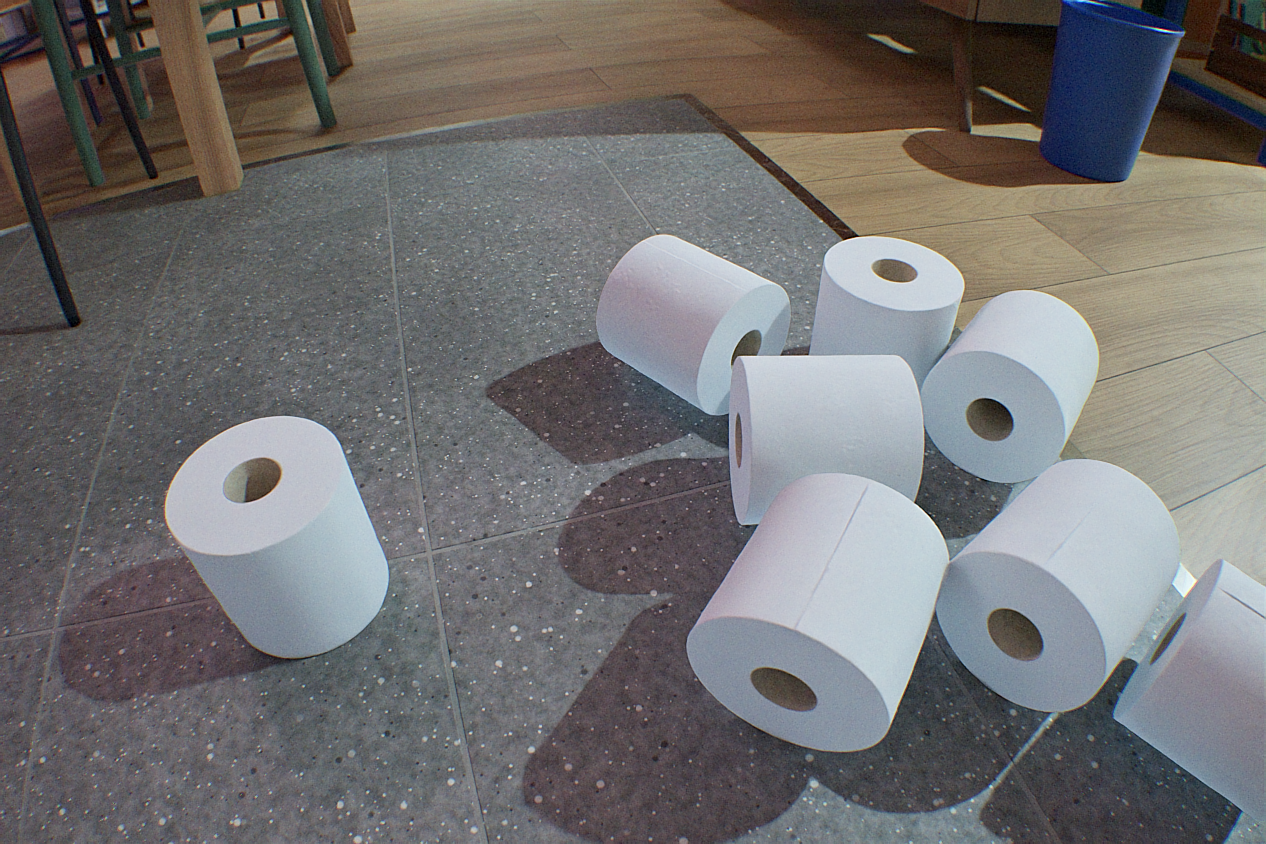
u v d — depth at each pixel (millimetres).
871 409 473
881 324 569
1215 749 323
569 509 561
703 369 571
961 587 424
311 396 664
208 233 931
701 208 929
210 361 709
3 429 633
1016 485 569
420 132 1168
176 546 528
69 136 1369
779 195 959
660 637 477
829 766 406
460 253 853
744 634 370
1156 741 358
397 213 941
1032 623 427
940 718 424
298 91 1415
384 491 575
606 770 408
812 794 393
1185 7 1255
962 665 451
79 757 390
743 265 823
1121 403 643
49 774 378
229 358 711
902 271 616
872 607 360
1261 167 1169
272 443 452
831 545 384
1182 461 583
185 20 855
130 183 1103
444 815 385
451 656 466
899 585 375
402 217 931
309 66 1136
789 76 1376
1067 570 364
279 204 985
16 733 396
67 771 382
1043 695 399
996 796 383
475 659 464
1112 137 984
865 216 917
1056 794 379
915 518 404
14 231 1003
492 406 650
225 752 405
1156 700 346
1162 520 396
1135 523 388
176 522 401
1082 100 977
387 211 947
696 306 569
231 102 1404
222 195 1026
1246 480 561
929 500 560
